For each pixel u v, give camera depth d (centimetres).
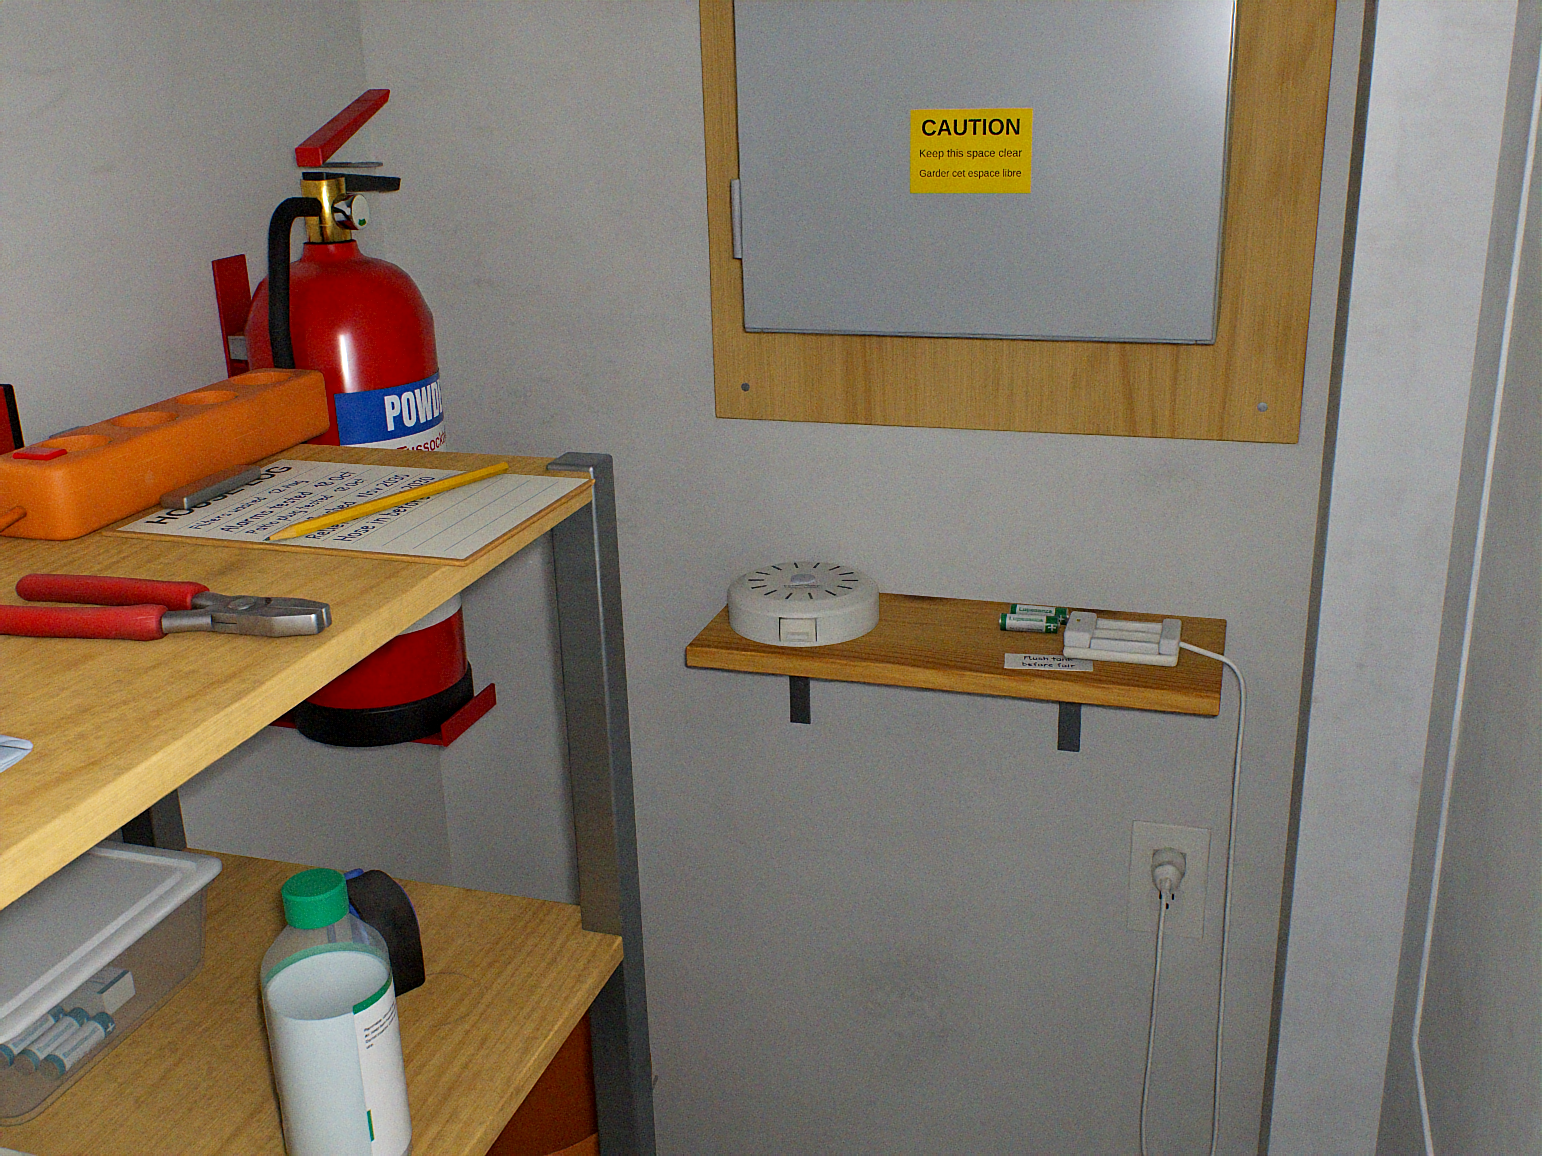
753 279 121.7
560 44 134.0
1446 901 98.6
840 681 145.8
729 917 158.4
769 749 150.5
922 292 118.0
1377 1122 125.1
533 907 106.5
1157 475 130.5
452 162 140.6
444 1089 88.1
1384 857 117.7
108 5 108.8
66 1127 85.9
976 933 150.2
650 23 131.0
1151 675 121.4
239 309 124.6
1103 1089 151.6
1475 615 97.7
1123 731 138.9
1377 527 109.9
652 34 131.3
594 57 133.4
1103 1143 153.7
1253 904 140.5
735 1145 167.9
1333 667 114.1
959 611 136.1
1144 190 110.8
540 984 97.7
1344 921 120.3
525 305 143.0
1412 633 111.6
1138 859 142.0
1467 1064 86.4
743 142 118.4
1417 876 112.7
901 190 115.9
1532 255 85.3
